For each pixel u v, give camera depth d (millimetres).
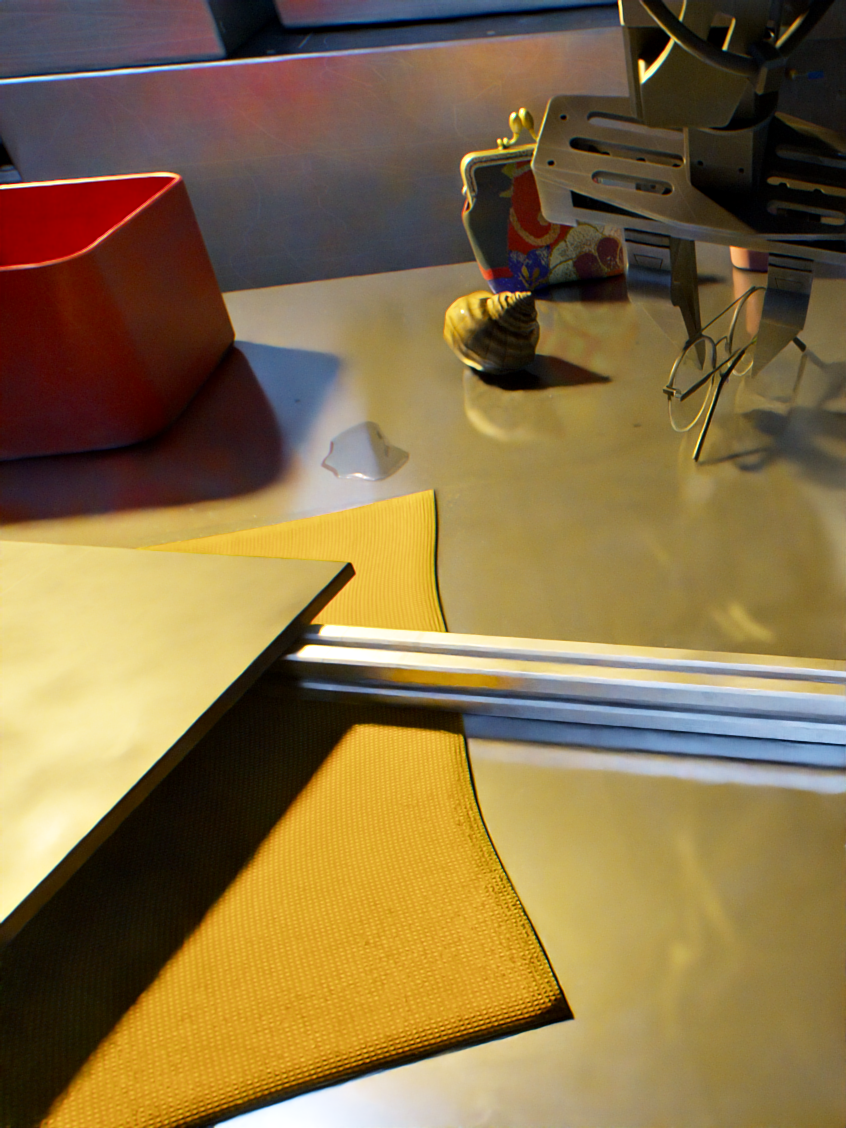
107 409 494
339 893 285
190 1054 248
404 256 942
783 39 333
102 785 285
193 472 489
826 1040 246
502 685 330
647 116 349
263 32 940
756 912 276
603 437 500
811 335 590
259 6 966
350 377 570
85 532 449
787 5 406
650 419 513
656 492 455
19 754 296
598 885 285
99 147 832
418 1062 246
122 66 807
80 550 384
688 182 402
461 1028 251
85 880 293
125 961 270
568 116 406
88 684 321
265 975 265
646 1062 243
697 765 320
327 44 863
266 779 322
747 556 412
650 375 555
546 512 446
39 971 269
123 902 286
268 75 833
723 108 350
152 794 319
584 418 517
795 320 442
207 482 481
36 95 801
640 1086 239
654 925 274
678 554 415
